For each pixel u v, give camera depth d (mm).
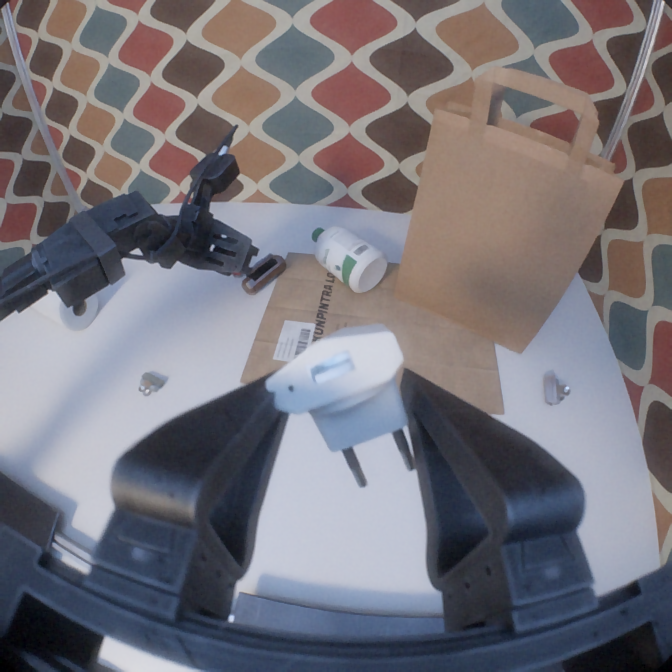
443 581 65
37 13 284
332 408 91
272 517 325
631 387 407
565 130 459
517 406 411
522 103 446
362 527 320
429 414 88
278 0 362
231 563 62
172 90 508
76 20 333
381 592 273
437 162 344
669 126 276
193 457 54
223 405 77
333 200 709
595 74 347
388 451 377
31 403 387
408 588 274
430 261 445
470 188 341
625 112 366
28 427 361
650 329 375
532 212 316
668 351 329
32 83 431
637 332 408
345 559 297
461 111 304
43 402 391
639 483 316
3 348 454
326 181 671
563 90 206
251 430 72
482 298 436
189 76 484
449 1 329
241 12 380
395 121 537
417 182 638
